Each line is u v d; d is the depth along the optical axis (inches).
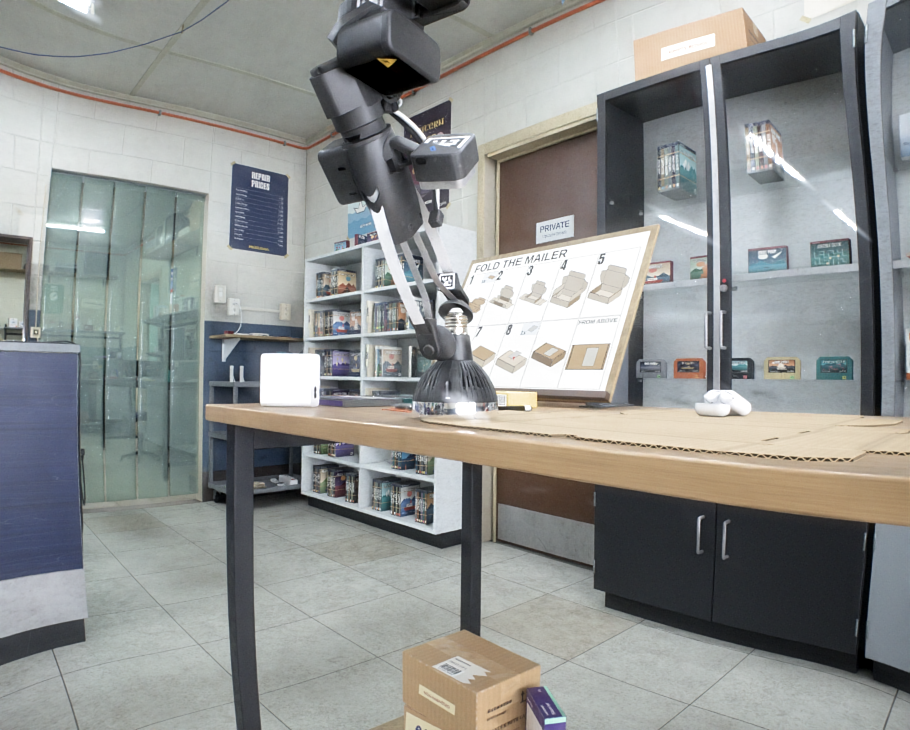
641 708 57.31
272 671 64.38
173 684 58.95
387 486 129.22
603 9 99.09
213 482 153.26
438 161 19.49
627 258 38.86
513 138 113.28
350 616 81.31
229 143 156.92
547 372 38.76
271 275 165.54
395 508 124.41
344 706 57.73
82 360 308.50
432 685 39.14
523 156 116.09
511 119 114.55
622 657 69.36
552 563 105.99
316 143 167.30
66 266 293.69
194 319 237.46
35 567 62.98
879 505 10.80
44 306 293.93
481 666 39.50
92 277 307.85
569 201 107.85
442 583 95.12
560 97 105.95
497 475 119.48
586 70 101.85
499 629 77.75
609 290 38.57
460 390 23.84
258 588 91.07
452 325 25.09
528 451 17.36
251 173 161.32
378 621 79.82
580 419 24.65
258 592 89.34
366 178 20.41
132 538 114.69
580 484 104.91
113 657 63.42
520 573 100.39
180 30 110.02
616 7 97.19
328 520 135.63
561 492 107.88
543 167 112.40
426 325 23.21
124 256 323.76
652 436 17.76
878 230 58.72
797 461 13.18
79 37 110.90
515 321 43.35
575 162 107.04
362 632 76.16
